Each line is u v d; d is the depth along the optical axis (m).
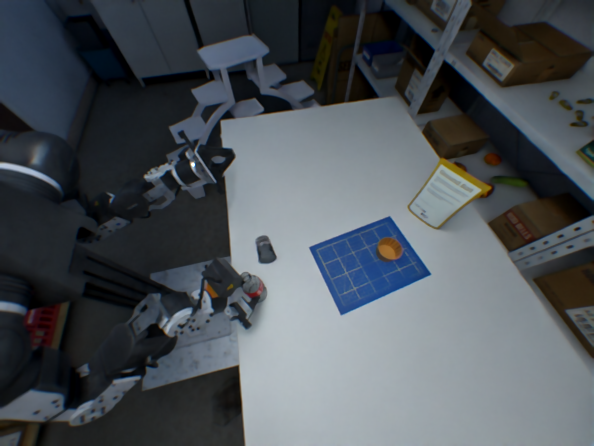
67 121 2.032
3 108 1.527
